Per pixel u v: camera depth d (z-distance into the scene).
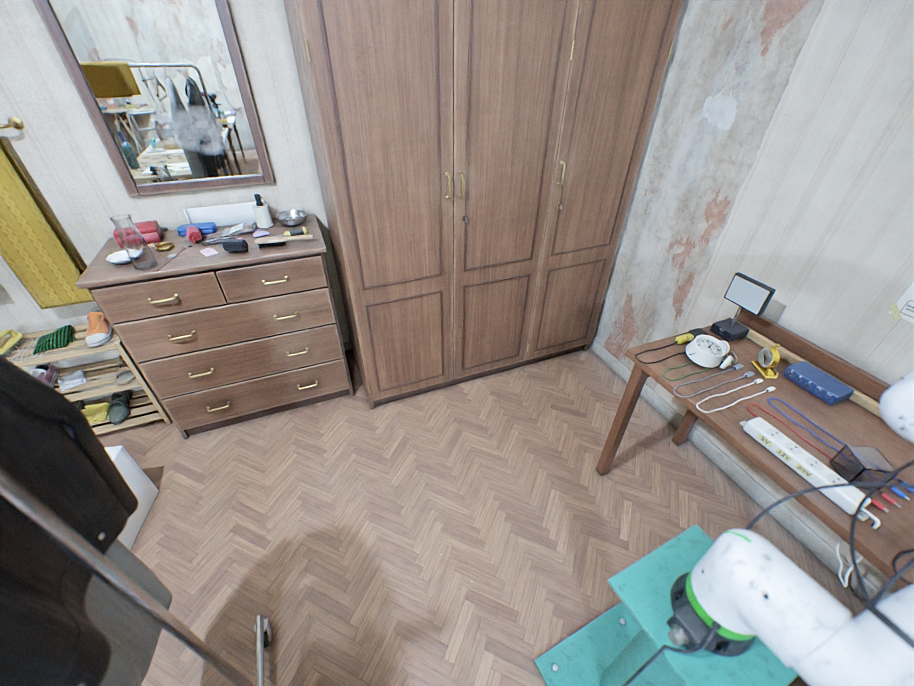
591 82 1.637
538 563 1.608
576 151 1.793
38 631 0.537
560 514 1.775
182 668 1.332
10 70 1.452
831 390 1.281
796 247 1.459
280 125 1.851
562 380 2.480
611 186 1.976
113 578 0.670
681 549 0.945
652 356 1.479
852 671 0.577
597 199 1.990
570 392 2.395
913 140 1.130
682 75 1.711
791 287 1.504
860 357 1.356
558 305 2.325
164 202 1.854
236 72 1.666
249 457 2.009
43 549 0.645
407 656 1.362
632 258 2.208
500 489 1.873
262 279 1.746
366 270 1.744
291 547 1.653
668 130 1.830
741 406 1.277
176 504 1.803
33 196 1.633
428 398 2.349
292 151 1.928
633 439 2.113
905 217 1.180
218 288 1.698
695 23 1.612
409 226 1.701
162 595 1.117
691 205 1.808
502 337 2.304
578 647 1.374
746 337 1.578
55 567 0.661
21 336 1.851
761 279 1.598
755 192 1.546
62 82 1.517
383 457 2.014
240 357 1.921
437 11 1.305
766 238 1.547
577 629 1.427
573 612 1.470
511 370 2.553
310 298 1.881
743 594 0.677
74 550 0.603
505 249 1.956
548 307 2.303
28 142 1.575
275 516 1.761
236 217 1.961
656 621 0.827
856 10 1.177
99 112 1.582
